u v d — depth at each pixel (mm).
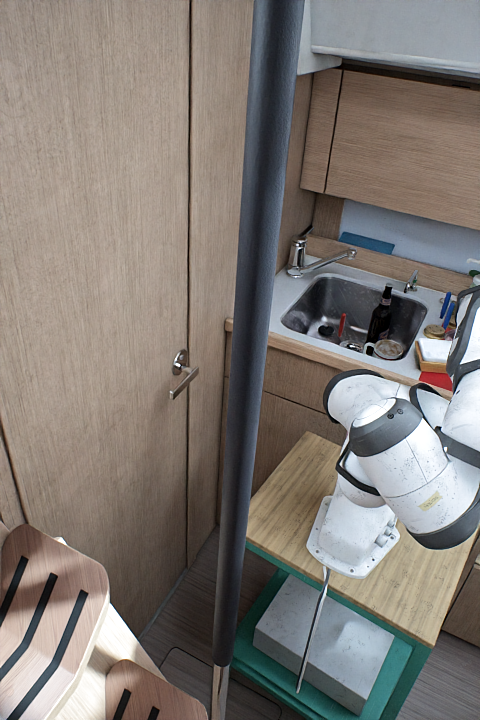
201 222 1242
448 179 1538
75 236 903
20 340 866
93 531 1275
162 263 1169
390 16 1156
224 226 1370
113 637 1086
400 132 1533
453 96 1432
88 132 854
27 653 897
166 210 1118
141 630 1766
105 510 1294
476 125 1442
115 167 936
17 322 848
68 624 894
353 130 1587
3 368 853
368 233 1909
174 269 1222
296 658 1524
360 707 1467
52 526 1116
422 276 1792
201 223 1244
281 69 447
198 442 1680
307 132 1649
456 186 1538
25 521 1027
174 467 1580
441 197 1571
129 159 962
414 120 1502
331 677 1473
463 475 752
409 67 1477
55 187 829
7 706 836
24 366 893
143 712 1024
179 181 1126
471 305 981
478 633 1753
